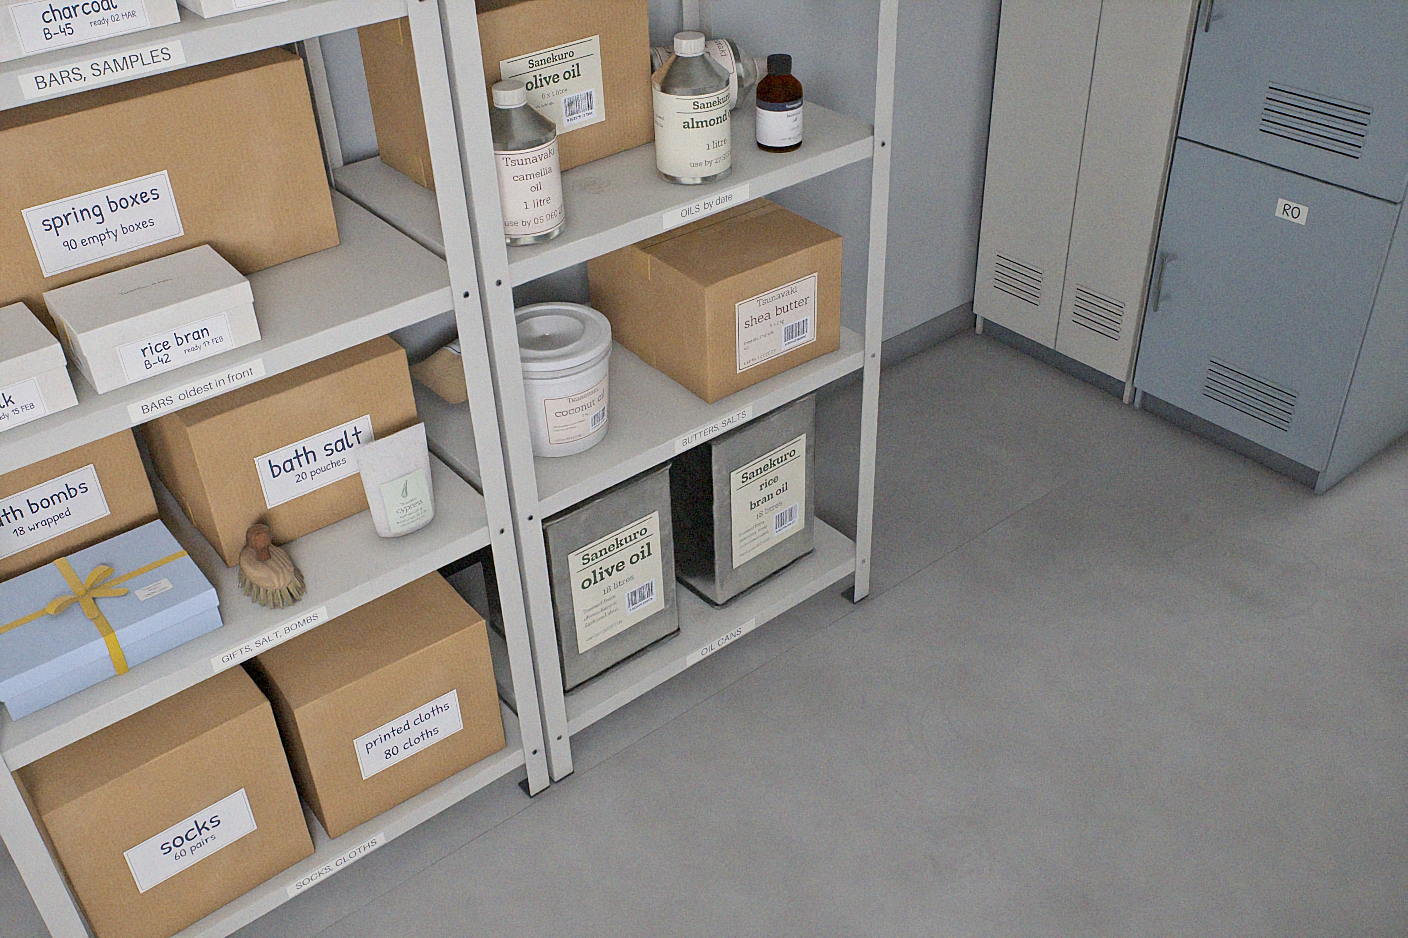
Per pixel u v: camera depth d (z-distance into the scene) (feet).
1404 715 7.140
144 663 5.195
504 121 5.236
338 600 5.511
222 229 5.171
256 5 4.355
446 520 5.904
